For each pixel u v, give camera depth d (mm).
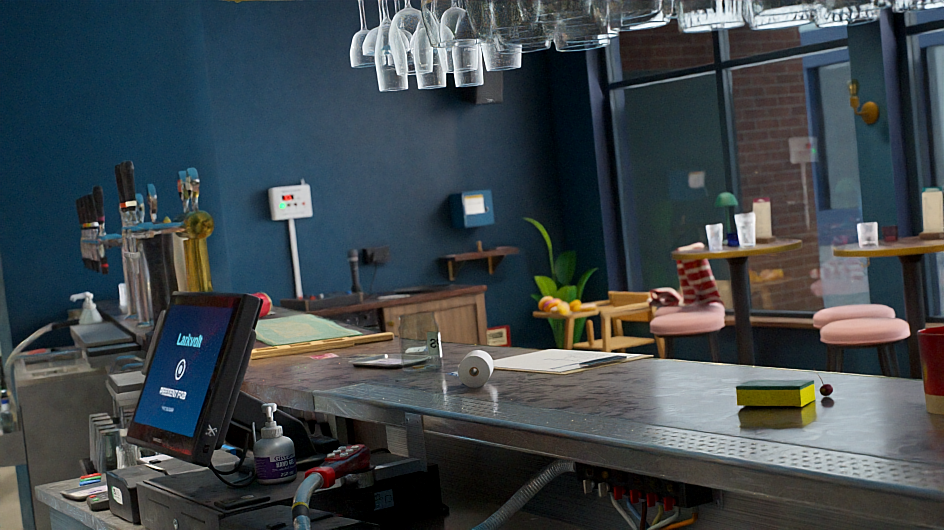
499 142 8263
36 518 5406
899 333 5455
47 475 5416
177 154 6851
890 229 6355
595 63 8150
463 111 8128
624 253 8200
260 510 2217
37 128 6629
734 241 6662
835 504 1558
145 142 6799
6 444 5419
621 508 2107
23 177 6613
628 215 8173
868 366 6566
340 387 2735
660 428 1967
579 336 8145
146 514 2531
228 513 2227
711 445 1813
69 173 6683
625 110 8079
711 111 7463
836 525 1769
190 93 6867
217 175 6942
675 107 7706
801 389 2005
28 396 5385
